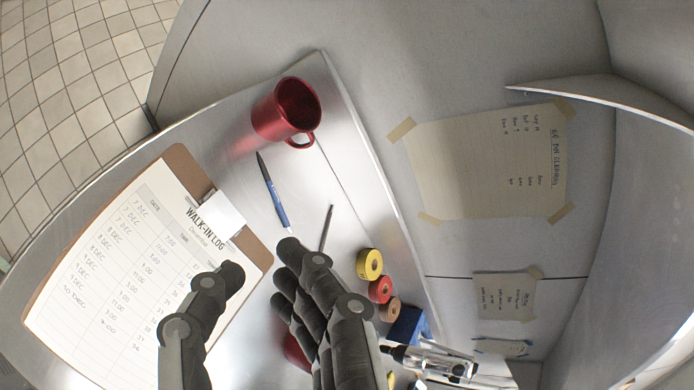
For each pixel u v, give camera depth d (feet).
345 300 0.322
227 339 0.922
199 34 1.411
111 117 2.235
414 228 1.656
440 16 0.763
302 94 1.142
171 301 0.747
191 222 0.856
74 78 1.611
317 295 0.346
